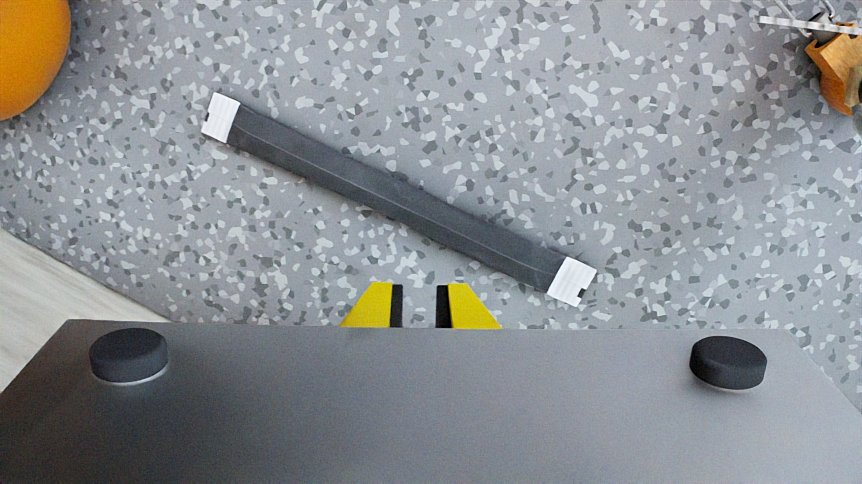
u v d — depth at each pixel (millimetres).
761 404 53
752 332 64
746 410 52
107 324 62
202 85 199
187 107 202
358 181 193
